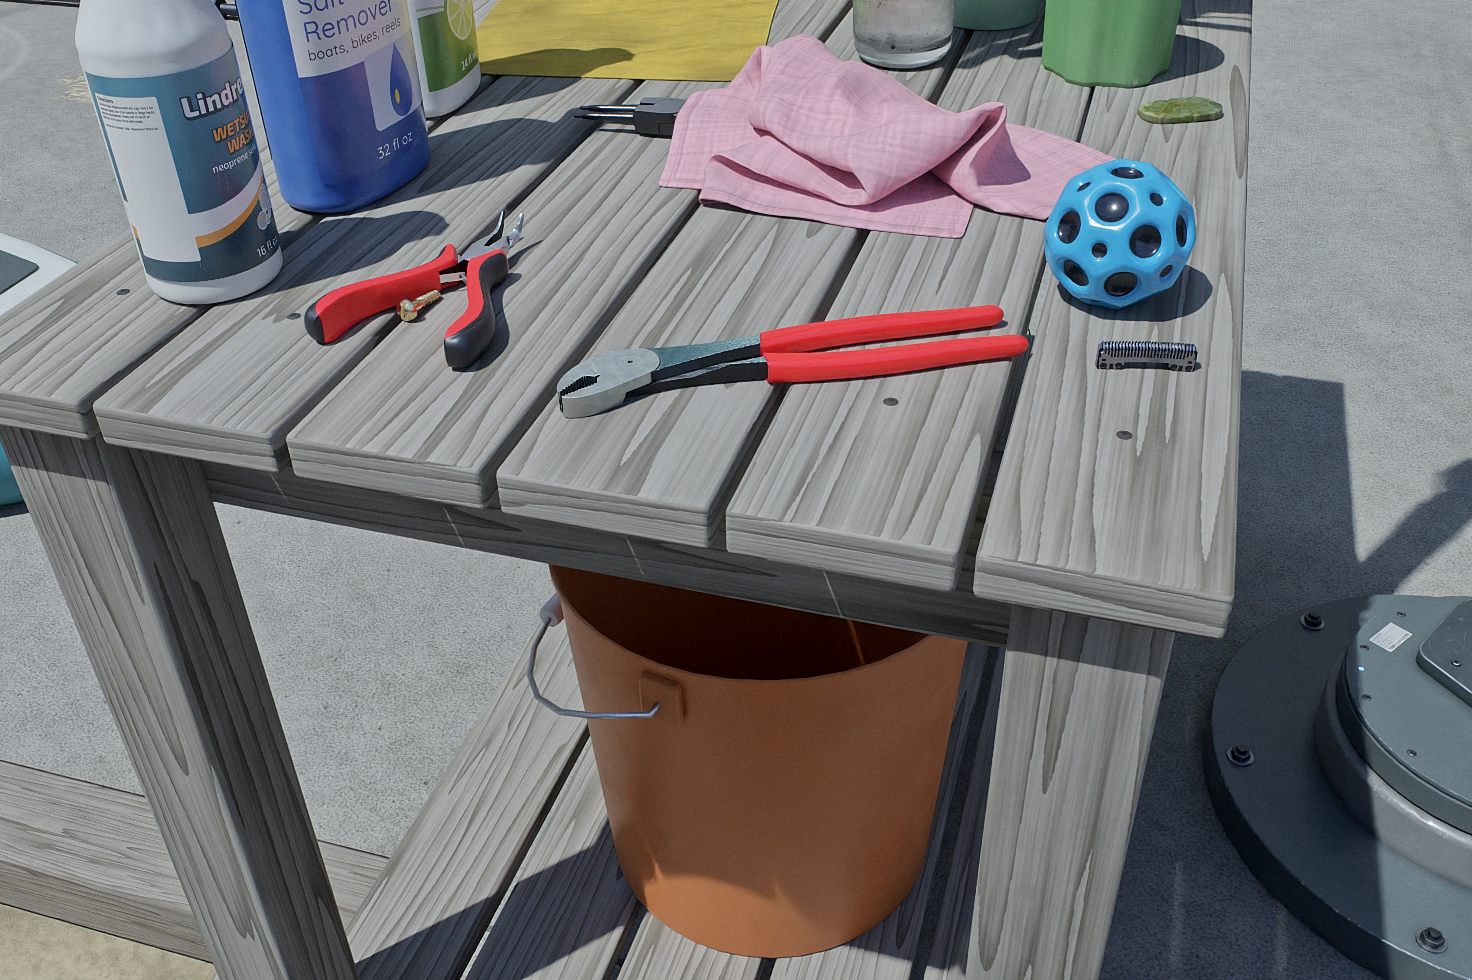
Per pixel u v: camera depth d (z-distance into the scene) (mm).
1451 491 1841
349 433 564
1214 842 1382
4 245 2210
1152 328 618
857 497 521
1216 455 537
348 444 558
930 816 1020
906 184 740
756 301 647
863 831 933
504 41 954
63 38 3526
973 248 686
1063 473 530
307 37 676
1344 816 1343
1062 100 843
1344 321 2212
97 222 2626
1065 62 860
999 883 613
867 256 681
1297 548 1752
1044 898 609
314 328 615
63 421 600
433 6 806
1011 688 544
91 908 1294
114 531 657
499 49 940
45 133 3001
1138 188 594
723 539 623
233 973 881
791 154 736
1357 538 1766
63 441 631
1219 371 587
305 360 613
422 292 652
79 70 3326
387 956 1017
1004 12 942
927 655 855
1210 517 506
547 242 702
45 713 1568
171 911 1250
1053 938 623
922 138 710
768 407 584
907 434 554
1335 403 2020
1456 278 2319
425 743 1516
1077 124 813
